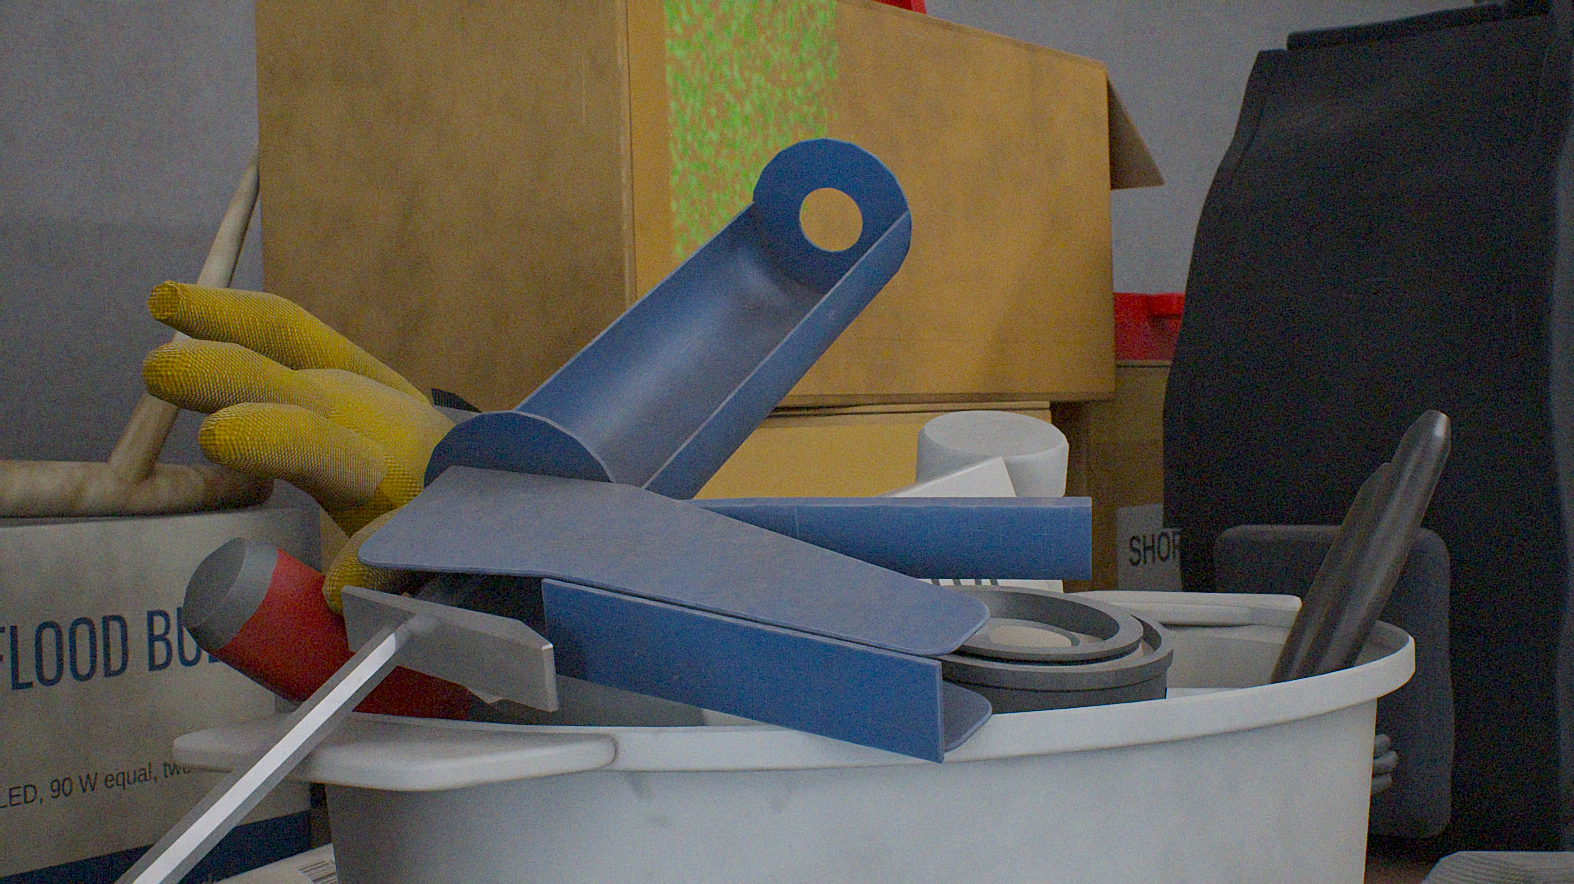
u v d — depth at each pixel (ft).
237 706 3.402
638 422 2.160
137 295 4.248
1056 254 3.940
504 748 1.545
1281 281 3.816
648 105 2.972
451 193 3.086
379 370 2.237
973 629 1.545
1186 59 7.655
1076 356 3.995
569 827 1.660
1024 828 1.663
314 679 1.799
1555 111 3.563
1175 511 3.963
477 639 1.616
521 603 1.774
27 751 3.081
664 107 3.001
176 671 3.304
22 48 4.057
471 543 1.703
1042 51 3.919
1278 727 1.802
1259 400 3.865
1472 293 3.595
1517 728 3.590
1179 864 1.734
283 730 1.525
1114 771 1.691
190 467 3.376
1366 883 3.540
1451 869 2.945
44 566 3.111
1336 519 3.762
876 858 1.636
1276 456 3.845
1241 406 3.882
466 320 3.076
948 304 3.620
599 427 2.116
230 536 3.397
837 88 3.360
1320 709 1.788
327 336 2.179
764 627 1.567
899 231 2.394
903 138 3.516
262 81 3.275
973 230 3.695
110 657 3.204
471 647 1.622
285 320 2.128
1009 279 3.794
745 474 3.211
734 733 1.591
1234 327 3.887
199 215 4.365
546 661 1.587
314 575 1.810
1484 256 3.584
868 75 3.434
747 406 2.026
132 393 4.235
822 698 1.565
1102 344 4.083
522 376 3.026
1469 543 3.621
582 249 2.967
